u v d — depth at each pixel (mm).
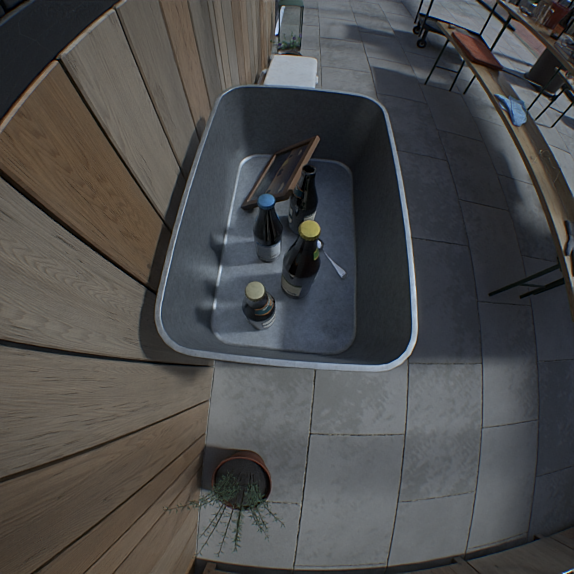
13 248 182
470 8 2718
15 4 118
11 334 183
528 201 1318
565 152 1524
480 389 978
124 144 328
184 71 460
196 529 801
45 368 224
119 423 367
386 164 504
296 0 1388
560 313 1076
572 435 854
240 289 613
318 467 905
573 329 1042
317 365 353
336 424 961
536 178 794
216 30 574
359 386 1008
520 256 1188
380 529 803
